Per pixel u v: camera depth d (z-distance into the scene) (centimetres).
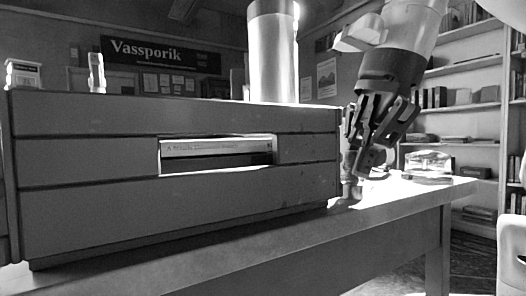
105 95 17.2
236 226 24.3
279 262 27.9
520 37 177.3
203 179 21.0
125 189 18.0
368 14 27.3
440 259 47.0
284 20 47.9
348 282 34.0
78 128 16.5
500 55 184.9
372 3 333.6
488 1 32.9
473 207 213.2
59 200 16.1
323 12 408.2
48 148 15.8
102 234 17.4
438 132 245.4
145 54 421.2
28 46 347.4
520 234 56.2
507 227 58.0
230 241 21.0
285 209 27.0
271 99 48.4
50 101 15.7
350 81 369.8
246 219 24.6
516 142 194.5
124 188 18.0
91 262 17.8
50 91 15.7
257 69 49.2
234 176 22.4
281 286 28.2
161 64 434.6
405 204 34.1
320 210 28.9
